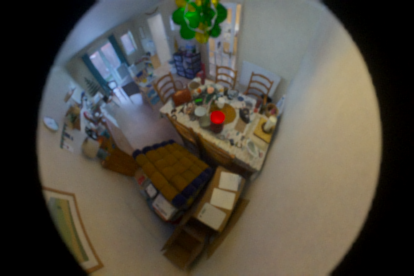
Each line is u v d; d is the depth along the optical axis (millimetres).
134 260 393
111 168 1150
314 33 564
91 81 2135
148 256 528
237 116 1261
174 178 662
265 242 299
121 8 621
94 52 1652
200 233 879
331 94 281
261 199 628
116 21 1166
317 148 316
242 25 1240
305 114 555
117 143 1248
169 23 1828
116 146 1129
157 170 686
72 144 606
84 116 1196
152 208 1297
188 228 845
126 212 823
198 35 595
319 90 415
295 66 1237
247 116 1220
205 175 817
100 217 465
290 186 400
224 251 525
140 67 3596
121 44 2366
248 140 1023
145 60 3445
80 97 1421
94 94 2272
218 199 871
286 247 191
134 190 1384
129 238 557
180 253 766
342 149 168
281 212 348
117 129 1856
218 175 968
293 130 682
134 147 2008
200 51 2272
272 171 730
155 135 2109
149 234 812
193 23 498
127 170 1481
